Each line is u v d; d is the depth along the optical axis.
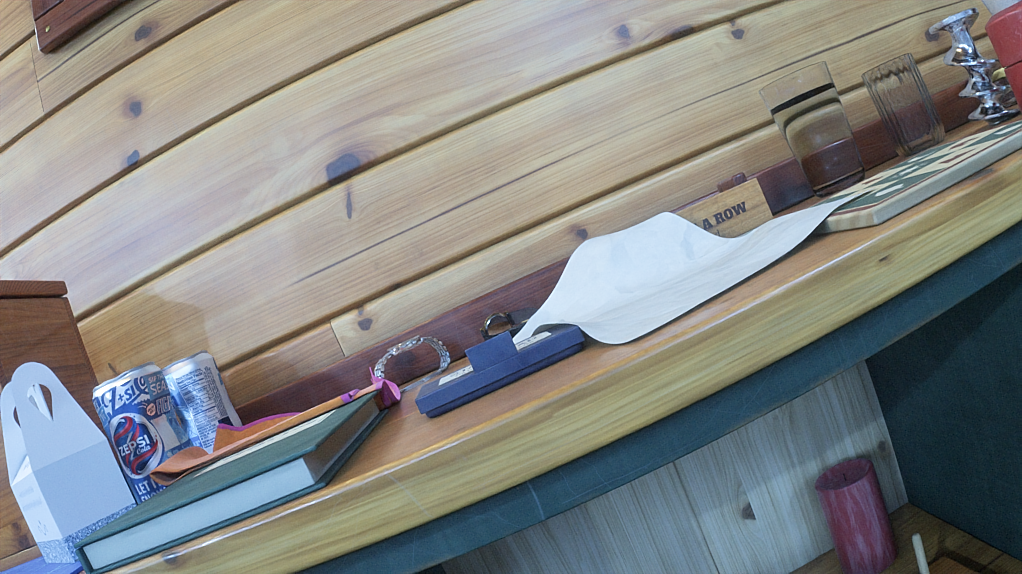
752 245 0.489
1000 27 0.431
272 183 0.748
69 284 0.735
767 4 0.775
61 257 0.735
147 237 0.741
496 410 0.327
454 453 0.307
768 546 0.759
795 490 0.760
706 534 0.756
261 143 0.747
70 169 0.735
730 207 0.611
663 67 0.766
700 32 0.771
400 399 0.586
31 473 0.362
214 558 0.302
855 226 0.363
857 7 0.778
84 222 0.736
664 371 0.311
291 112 0.748
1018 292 0.441
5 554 0.491
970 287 0.350
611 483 0.341
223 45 0.744
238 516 0.311
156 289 0.741
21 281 0.571
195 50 0.742
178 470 0.469
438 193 0.756
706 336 0.312
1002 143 0.344
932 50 0.782
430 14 0.757
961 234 0.318
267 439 0.478
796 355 0.345
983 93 0.548
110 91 0.737
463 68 0.757
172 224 0.742
